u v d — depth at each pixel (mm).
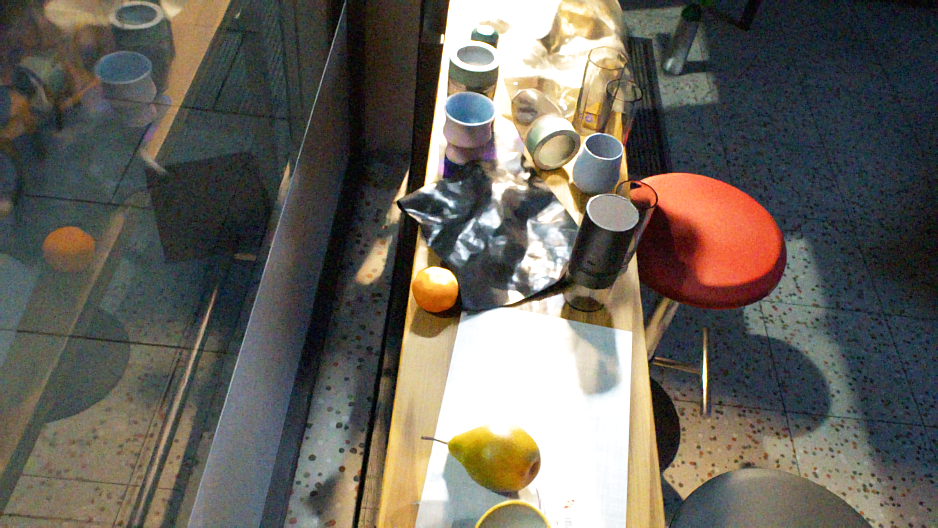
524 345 1001
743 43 3416
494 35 1230
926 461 2144
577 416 941
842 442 2156
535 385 963
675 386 2220
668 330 2348
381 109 1788
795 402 2226
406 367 967
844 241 2674
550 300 1058
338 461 1360
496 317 1025
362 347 1517
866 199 2827
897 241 2701
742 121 3053
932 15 3745
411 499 858
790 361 2319
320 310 1520
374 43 1656
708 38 3413
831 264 2596
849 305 2486
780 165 2902
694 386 2227
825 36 3523
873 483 2084
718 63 3296
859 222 2744
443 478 873
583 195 1198
